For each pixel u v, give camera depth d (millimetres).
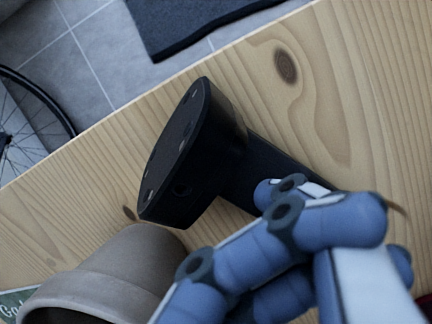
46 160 204
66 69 924
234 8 776
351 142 168
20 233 250
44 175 211
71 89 957
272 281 74
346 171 177
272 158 161
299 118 166
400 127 159
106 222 224
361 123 162
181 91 167
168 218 128
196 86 142
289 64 152
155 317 60
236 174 164
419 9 129
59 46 888
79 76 931
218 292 65
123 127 182
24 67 937
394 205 184
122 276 147
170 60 874
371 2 131
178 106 163
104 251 172
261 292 73
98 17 832
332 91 156
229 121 116
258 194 110
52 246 251
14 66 940
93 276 135
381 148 167
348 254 51
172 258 188
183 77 163
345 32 140
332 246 55
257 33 147
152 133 182
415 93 149
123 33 849
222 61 156
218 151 112
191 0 778
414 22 132
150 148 187
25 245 257
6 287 302
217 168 116
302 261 66
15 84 973
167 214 126
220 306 63
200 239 219
